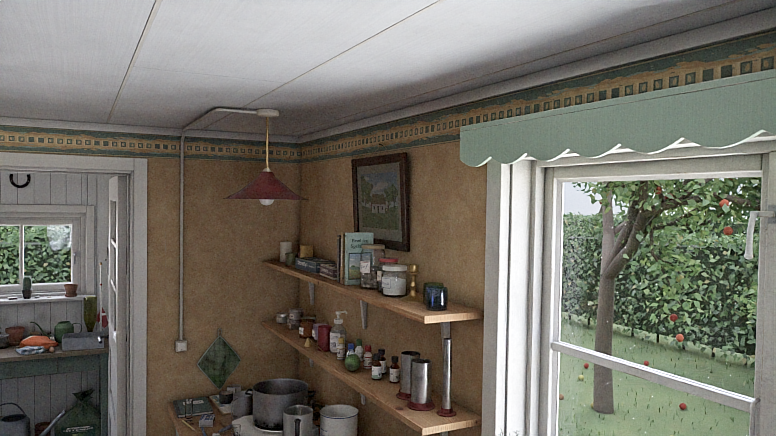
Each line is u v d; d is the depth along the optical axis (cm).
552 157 132.9
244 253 301.3
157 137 281.1
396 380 202.5
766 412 107.8
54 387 419.8
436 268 194.6
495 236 162.1
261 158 303.4
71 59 145.9
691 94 102.9
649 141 110.4
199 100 203.0
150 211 280.9
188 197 288.3
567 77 140.9
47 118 256.4
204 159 290.9
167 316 285.9
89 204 425.6
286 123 259.9
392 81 166.0
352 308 253.8
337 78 163.2
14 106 223.7
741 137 95.2
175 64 149.2
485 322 166.0
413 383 178.5
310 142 299.1
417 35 120.0
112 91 188.8
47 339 390.6
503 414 163.2
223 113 232.7
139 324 279.4
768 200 107.6
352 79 164.2
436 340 194.6
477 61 141.1
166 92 188.8
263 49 132.9
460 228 182.5
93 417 405.0
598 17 106.6
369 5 102.0
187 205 288.2
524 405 165.3
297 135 306.7
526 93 155.7
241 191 216.9
